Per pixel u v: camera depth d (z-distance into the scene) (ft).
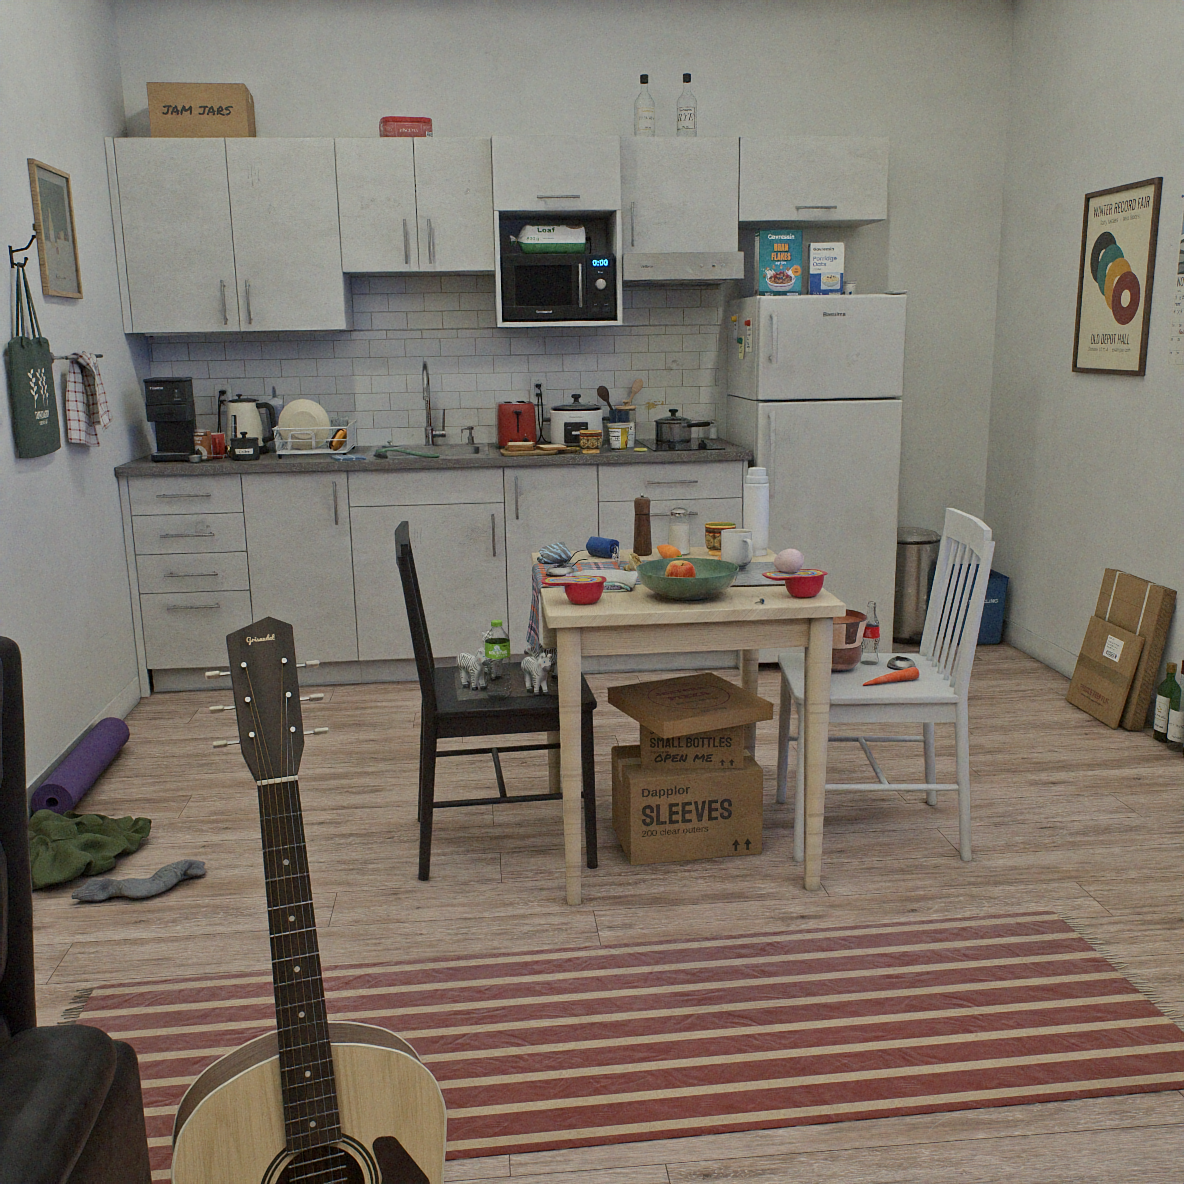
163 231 14.620
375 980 8.247
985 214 16.612
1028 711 13.830
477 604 15.134
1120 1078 7.044
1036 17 15.441
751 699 10.082
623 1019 7.727
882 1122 6.710
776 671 15.629
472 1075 7.170
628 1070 7.192
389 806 11.345
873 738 11.064
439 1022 7.729
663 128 15.948
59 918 9.254
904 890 9.473
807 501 15.114
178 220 14.609
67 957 8.665
